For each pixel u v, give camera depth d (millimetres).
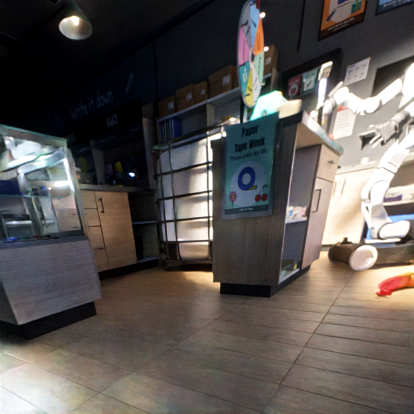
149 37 4109
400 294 1615
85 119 5340
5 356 1260
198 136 4057
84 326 1561
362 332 1168
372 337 1115
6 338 1493
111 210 2823
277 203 1475
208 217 2565
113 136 4825
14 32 3882
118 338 1341
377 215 2285
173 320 1519
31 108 6006
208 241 2679
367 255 2260
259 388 850
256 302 1708
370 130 3059
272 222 1532
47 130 6019
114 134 4934
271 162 1402
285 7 3204
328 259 3027
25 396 924
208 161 2342
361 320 1294
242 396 819
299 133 1441
